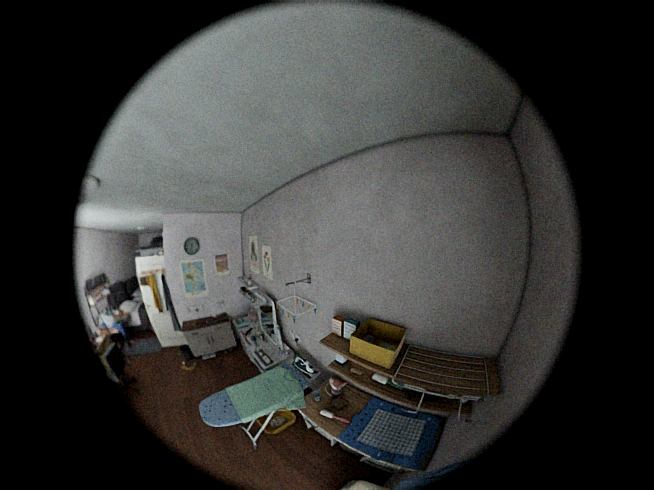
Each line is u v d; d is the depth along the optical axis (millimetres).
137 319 1069
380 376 667
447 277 532
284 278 1493
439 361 455
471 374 275
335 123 522
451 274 517
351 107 406
